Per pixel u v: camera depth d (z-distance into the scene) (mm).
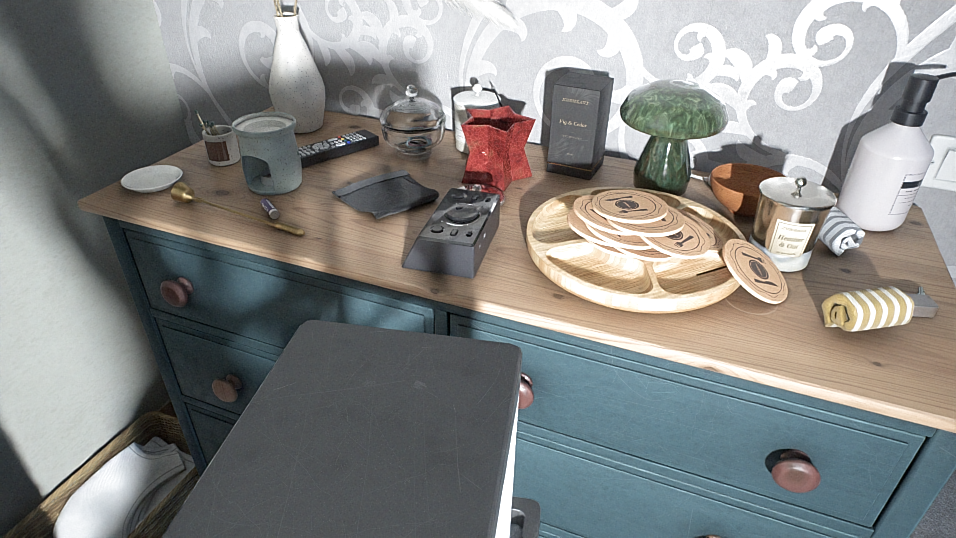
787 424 710
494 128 979
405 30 1198
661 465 822
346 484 228
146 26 1389
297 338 296
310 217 942
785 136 1039
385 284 811
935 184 983
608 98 1033
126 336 1523
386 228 916
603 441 841
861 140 897
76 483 1426
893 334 723
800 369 671
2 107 1146
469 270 798
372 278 815
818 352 695
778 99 1014
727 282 754
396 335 299
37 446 1363
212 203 950
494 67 1169
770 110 1027
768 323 738
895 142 855
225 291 982
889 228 908
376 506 220
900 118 852
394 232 907
